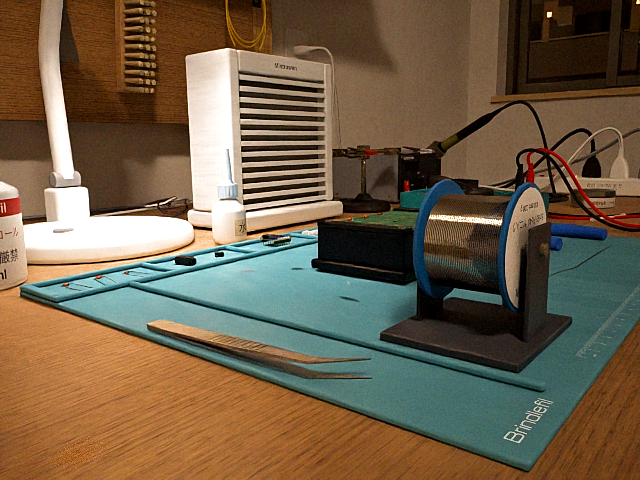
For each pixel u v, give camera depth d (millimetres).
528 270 217
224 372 215
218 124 538
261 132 560
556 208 717
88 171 799
